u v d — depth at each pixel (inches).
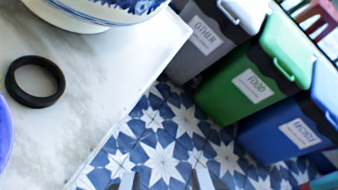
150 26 20.49
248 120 68.04
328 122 54.04
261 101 57.66
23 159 11.87
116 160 47.79
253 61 52.98
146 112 56.09
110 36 17.83
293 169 75.16
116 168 47.13
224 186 4.93
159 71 18.88
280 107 59.70
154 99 58.84
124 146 49.86
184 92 65.03
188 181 54.24
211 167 59.12
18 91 12.38
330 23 97.08
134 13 13.98
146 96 57.98
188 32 22.83
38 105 12.90
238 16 49.37
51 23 15.61
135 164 49.46
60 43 15.51
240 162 64.81
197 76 70.29
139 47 18.85
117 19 13.82
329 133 55.32
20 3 15.24
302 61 54.35
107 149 47.78
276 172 70.53
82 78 15.28
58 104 13.84
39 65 14.05
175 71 62.26
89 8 12.85
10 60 13.49
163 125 57.01
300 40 58.78
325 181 65.00
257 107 58.94
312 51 60.78
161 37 20.62
